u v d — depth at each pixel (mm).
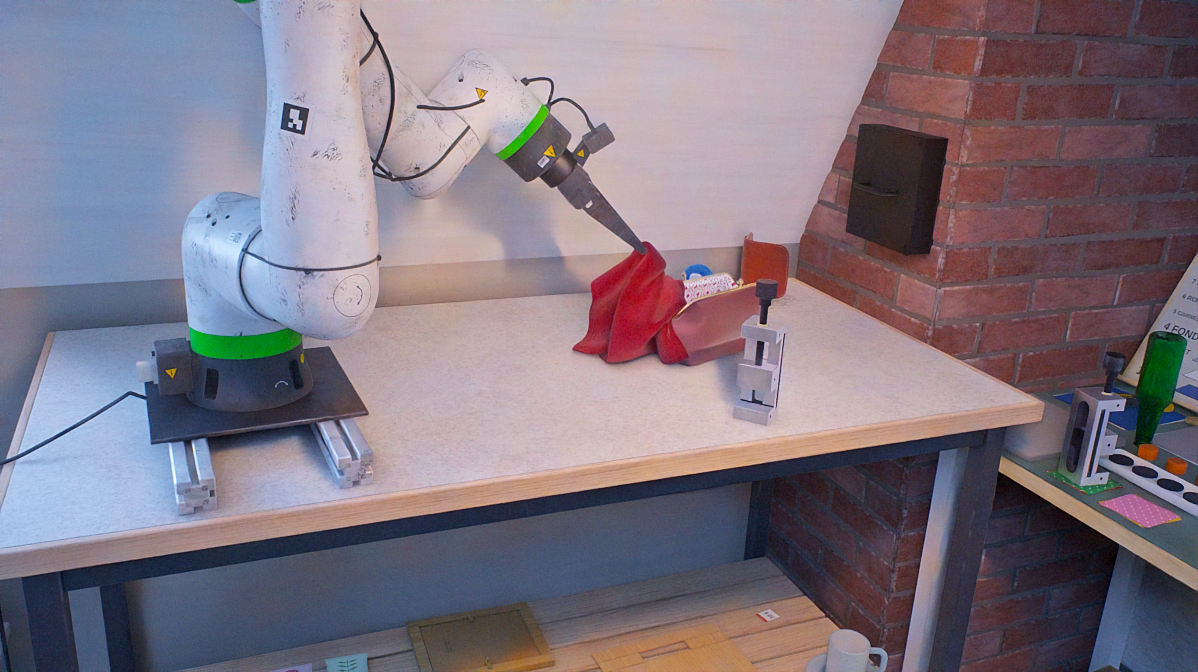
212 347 1209
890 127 1778
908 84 1748
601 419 1364
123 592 1703
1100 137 1753
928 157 1665
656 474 1265
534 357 1579
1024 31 1613
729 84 1749
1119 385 1924
